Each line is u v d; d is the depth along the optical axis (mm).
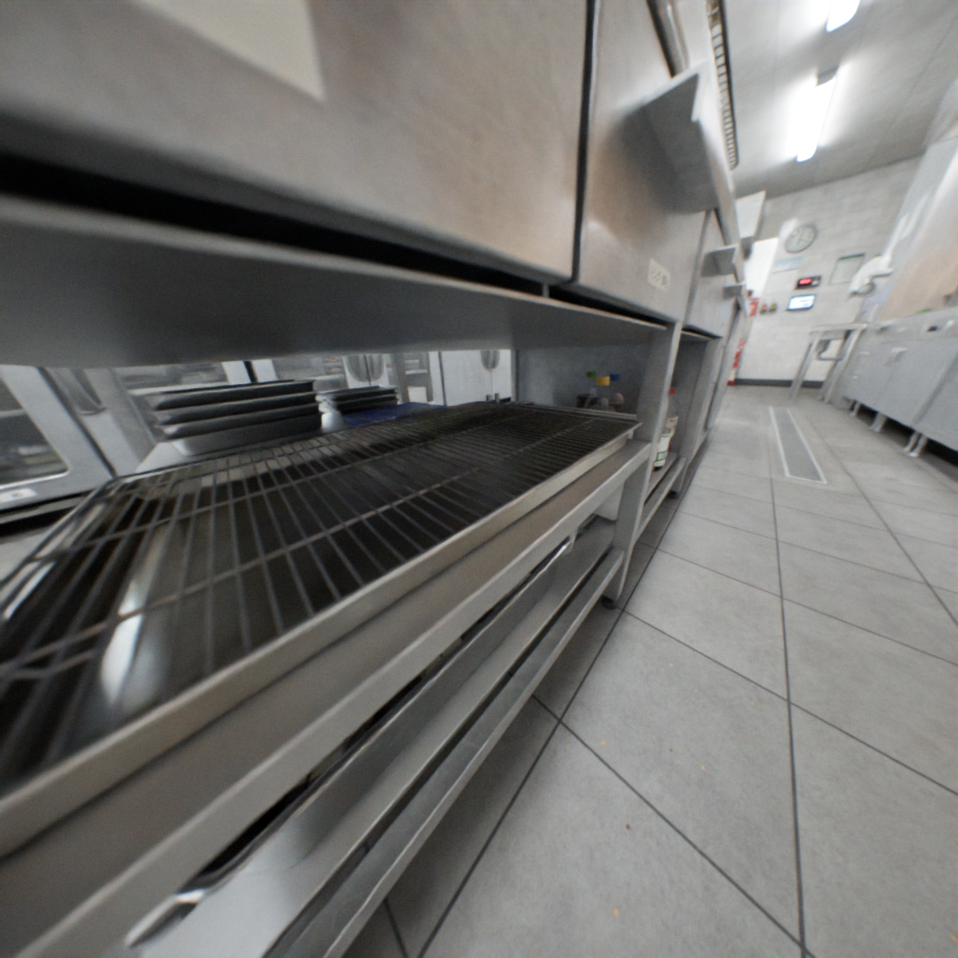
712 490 1139
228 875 143
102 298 94
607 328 348
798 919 257
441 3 68
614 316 246
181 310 121
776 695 445
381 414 679
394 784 250
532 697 472
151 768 98
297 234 101
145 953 175
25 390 916
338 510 282
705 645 536
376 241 112
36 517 1165
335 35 56
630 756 389
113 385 528
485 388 2663
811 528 861
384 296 126
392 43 63
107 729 78
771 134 2473
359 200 68
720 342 855
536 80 96
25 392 917
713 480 1225
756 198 3141
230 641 147
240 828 98
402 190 75
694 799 343
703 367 887
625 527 537
